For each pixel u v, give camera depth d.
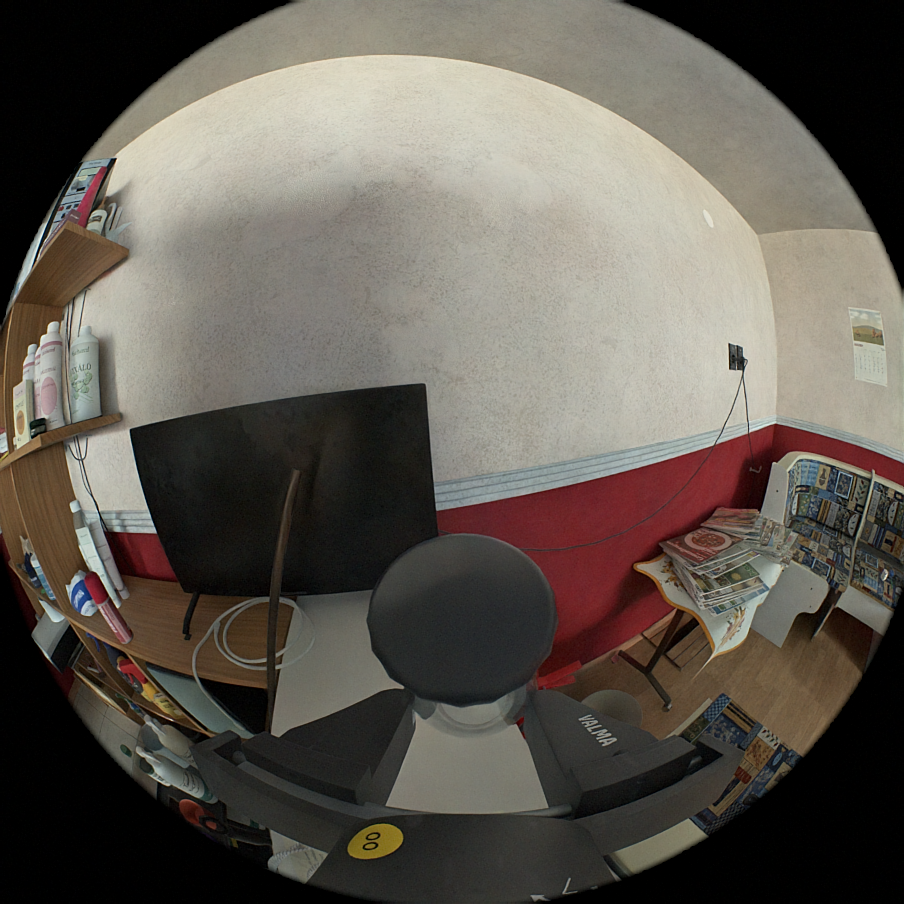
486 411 0.547
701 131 0.326
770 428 1.080
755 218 0.671
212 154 0.245
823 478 0.652
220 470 0.332
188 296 0.341
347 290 0.435
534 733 0.073
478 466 0.565
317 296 0.423
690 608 0.528
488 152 0.427
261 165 0.309
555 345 0.559
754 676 0.447
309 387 0.453
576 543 0.686
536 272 0.516
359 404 0.374
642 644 0.933
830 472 0.603
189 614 0.301
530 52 0.242
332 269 0.419
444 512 0.566
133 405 0.336
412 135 0.378
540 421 0.583
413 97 0.339
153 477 0.293
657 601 0.936
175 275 0.317
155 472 0.293
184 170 0.228
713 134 0.300
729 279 0.725
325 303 0.430
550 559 0.672
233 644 0.304
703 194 0.621
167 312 0.330
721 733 0.188
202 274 0.341
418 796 0.130
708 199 0.634
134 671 0.191
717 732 0.199
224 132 0.227
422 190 0.422
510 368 0.543
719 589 0.524
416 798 0.127
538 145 0.445
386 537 0.421
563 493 0.637
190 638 0.277
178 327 0.348
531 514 0.624
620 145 0.490
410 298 0.468
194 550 0.333
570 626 0.774
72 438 0.254
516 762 0.172
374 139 0.361
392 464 0.402
